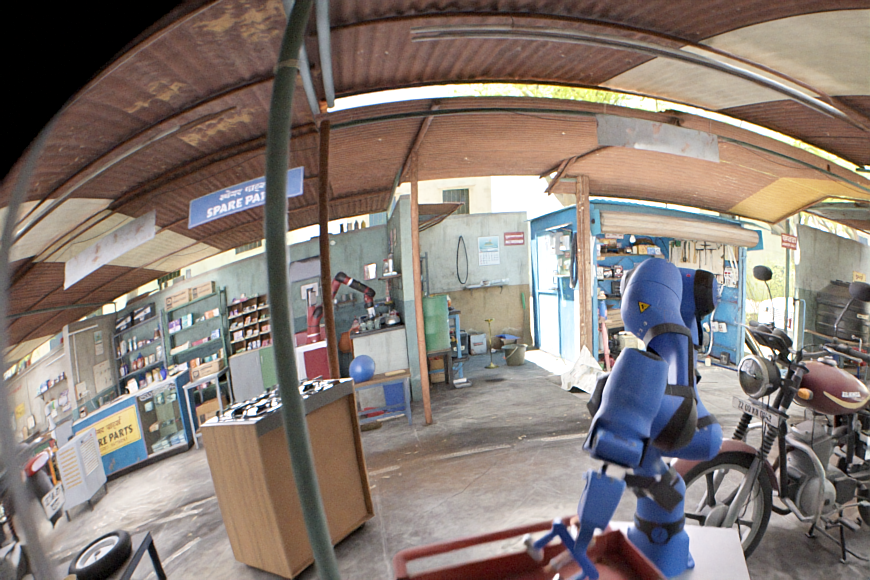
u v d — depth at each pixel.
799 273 5.785
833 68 1.141
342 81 1.445
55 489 1.312
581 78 1.974
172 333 4.902
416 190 3.132
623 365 0.745
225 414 2.077
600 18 1.090
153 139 0.903
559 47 1.450
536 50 1.492
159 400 4.187
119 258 2.834
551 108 2.290
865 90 1.260
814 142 2.594
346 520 2.592
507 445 3.703
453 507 2.899
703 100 2.189
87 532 3.085
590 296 4.971
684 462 1.867
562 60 1.637
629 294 0.889
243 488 2.070
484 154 3.489
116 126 0.605
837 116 1.599
